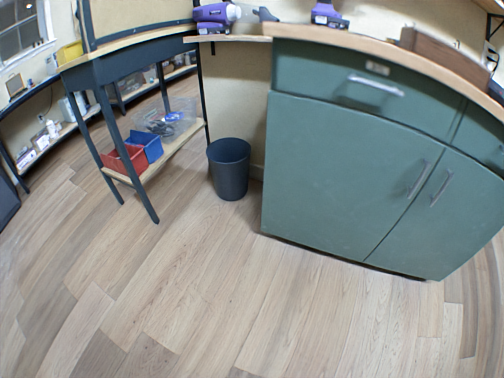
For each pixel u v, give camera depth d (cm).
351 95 39.1
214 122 111.2
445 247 50.0
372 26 49.2
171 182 125.0
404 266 65.9
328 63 36.7
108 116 58.3
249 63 80.5
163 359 56.7
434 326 53.9
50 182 128.6
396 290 72.3
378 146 43.5
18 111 111.7
